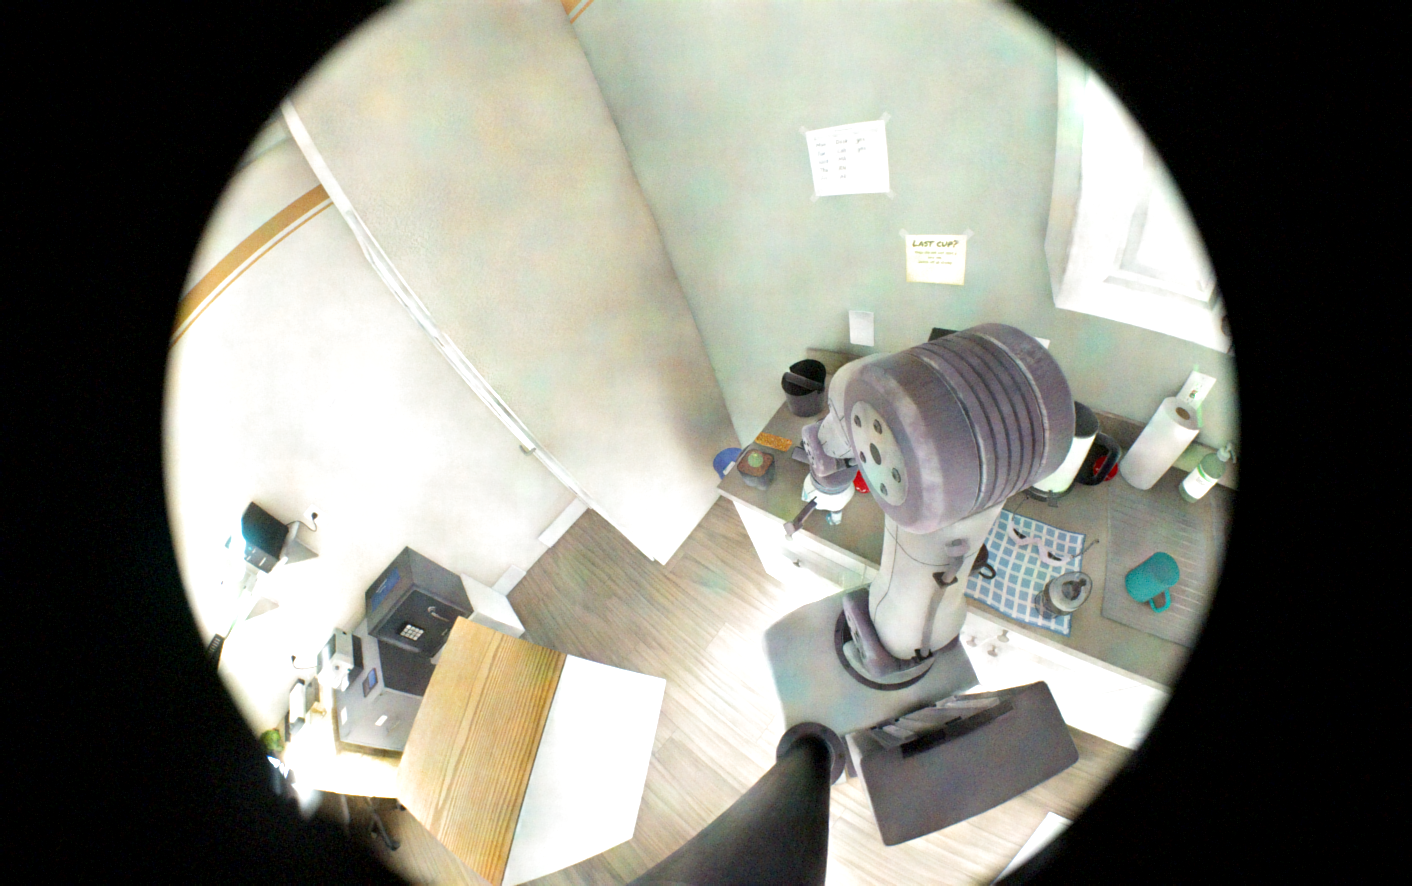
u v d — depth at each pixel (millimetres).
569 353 1117
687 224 1109
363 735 942
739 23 507
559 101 771
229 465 788
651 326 1340
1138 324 284
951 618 208
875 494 171
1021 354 107
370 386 1241
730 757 1114
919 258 720
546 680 856
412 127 543
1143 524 458
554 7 598
